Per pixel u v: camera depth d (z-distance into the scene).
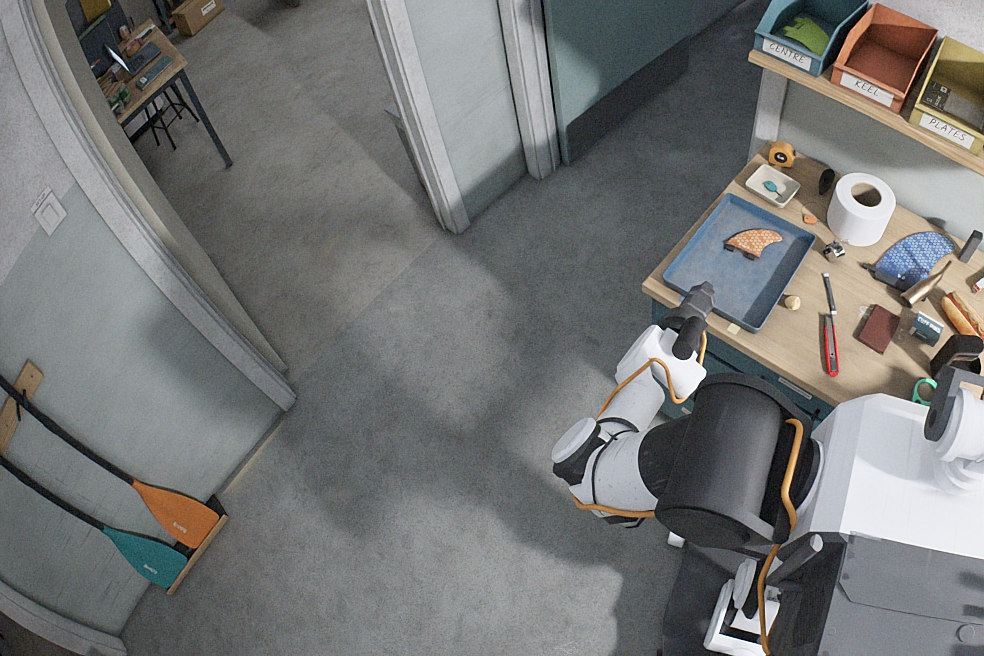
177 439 1.393
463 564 1.642
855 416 0.545
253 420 1.727
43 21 0.577
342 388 1.953
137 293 1.115
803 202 1.517
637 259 2.375
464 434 1.904
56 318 0.841
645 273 2.338
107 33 1.929
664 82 2.991
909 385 1.226
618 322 2.203
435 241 2.373
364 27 3.386
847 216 1.384
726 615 1.346
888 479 0.499
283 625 1.400
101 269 0.970
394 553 1.630
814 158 1.619
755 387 0.548
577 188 2.581
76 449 0.931
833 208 1.430
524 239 2.403
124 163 1.066
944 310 1.325
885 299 1.355
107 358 1.052
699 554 1.573
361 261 2.291
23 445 0.724
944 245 1.455
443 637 1.491
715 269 1.375
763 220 1.468
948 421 0.435
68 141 0.744
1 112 0.496
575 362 2.096
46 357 0.818
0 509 0.562
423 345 2.089
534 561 1.675
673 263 1.347
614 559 1.701
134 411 1.190
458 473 1.820
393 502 1.732
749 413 0.532
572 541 1.724
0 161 0.538
